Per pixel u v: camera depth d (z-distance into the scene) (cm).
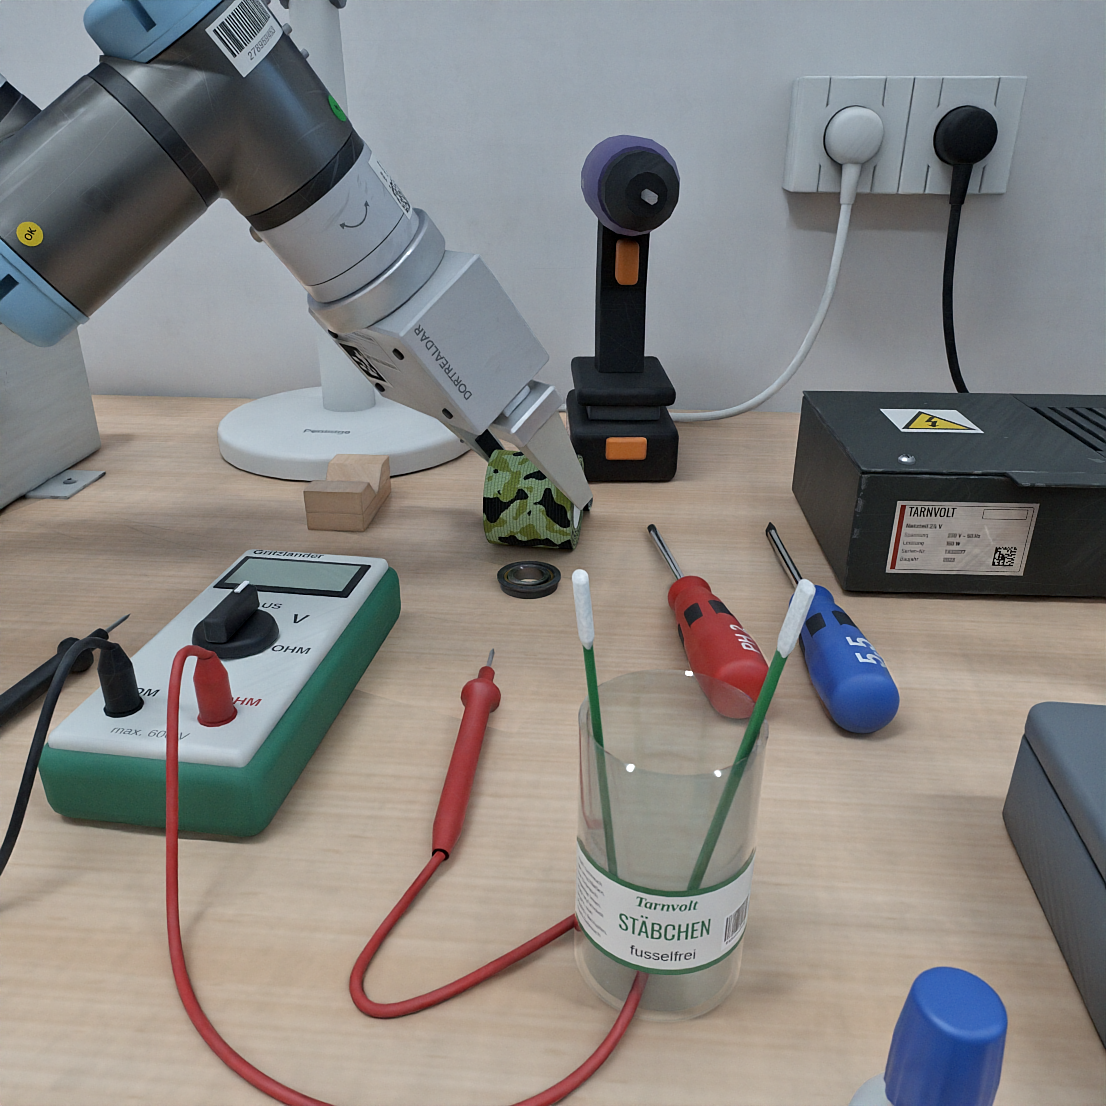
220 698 32.4
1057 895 28.3
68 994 26.8
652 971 25.1
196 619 39.6
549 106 73.0
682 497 62.5
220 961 27.9
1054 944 28.5
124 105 34.6
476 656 43.8
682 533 57.0
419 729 38.6
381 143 75.2
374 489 60.0
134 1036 25.6
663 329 79.5
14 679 41.9
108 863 31.5
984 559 47.9
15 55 74.7
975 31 68.6
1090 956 26.0
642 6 69.7
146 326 83.2
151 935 28.8
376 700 40.5
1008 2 67.7
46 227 34.3
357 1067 24.8
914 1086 17.3
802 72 70.6
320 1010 26.4
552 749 37.3
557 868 31.4
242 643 36.6
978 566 48.1
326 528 57.2
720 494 63.0
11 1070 24.7
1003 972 27.6
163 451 71.0
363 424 68.8
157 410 81.0
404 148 75.2
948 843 32.5
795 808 34.2
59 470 65.4
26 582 50.7
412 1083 24.4
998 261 75.1
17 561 53.2
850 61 70.1
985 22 68.3
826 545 52.8
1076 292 75.6
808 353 79.4
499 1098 24.0
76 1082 24.4
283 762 33.2
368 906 29.8
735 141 73.0
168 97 34.9
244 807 31.6
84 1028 25.8
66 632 45.8
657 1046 25.4
